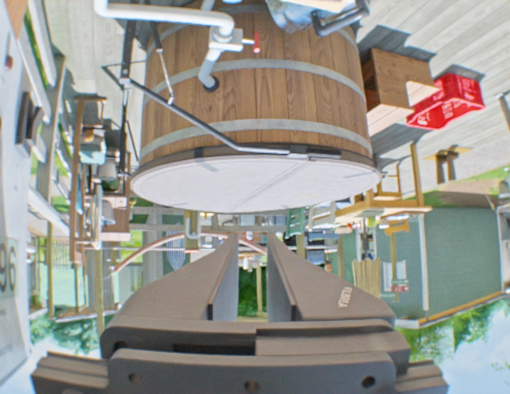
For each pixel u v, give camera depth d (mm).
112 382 63
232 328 76
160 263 6577
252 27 1748
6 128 277
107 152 3647
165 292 93
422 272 8983
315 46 1814
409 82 2421
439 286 9031
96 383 64
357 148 1865
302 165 1704
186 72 1781
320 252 7838
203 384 63
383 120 2539
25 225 357
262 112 1675
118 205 3931
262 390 63
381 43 2331
